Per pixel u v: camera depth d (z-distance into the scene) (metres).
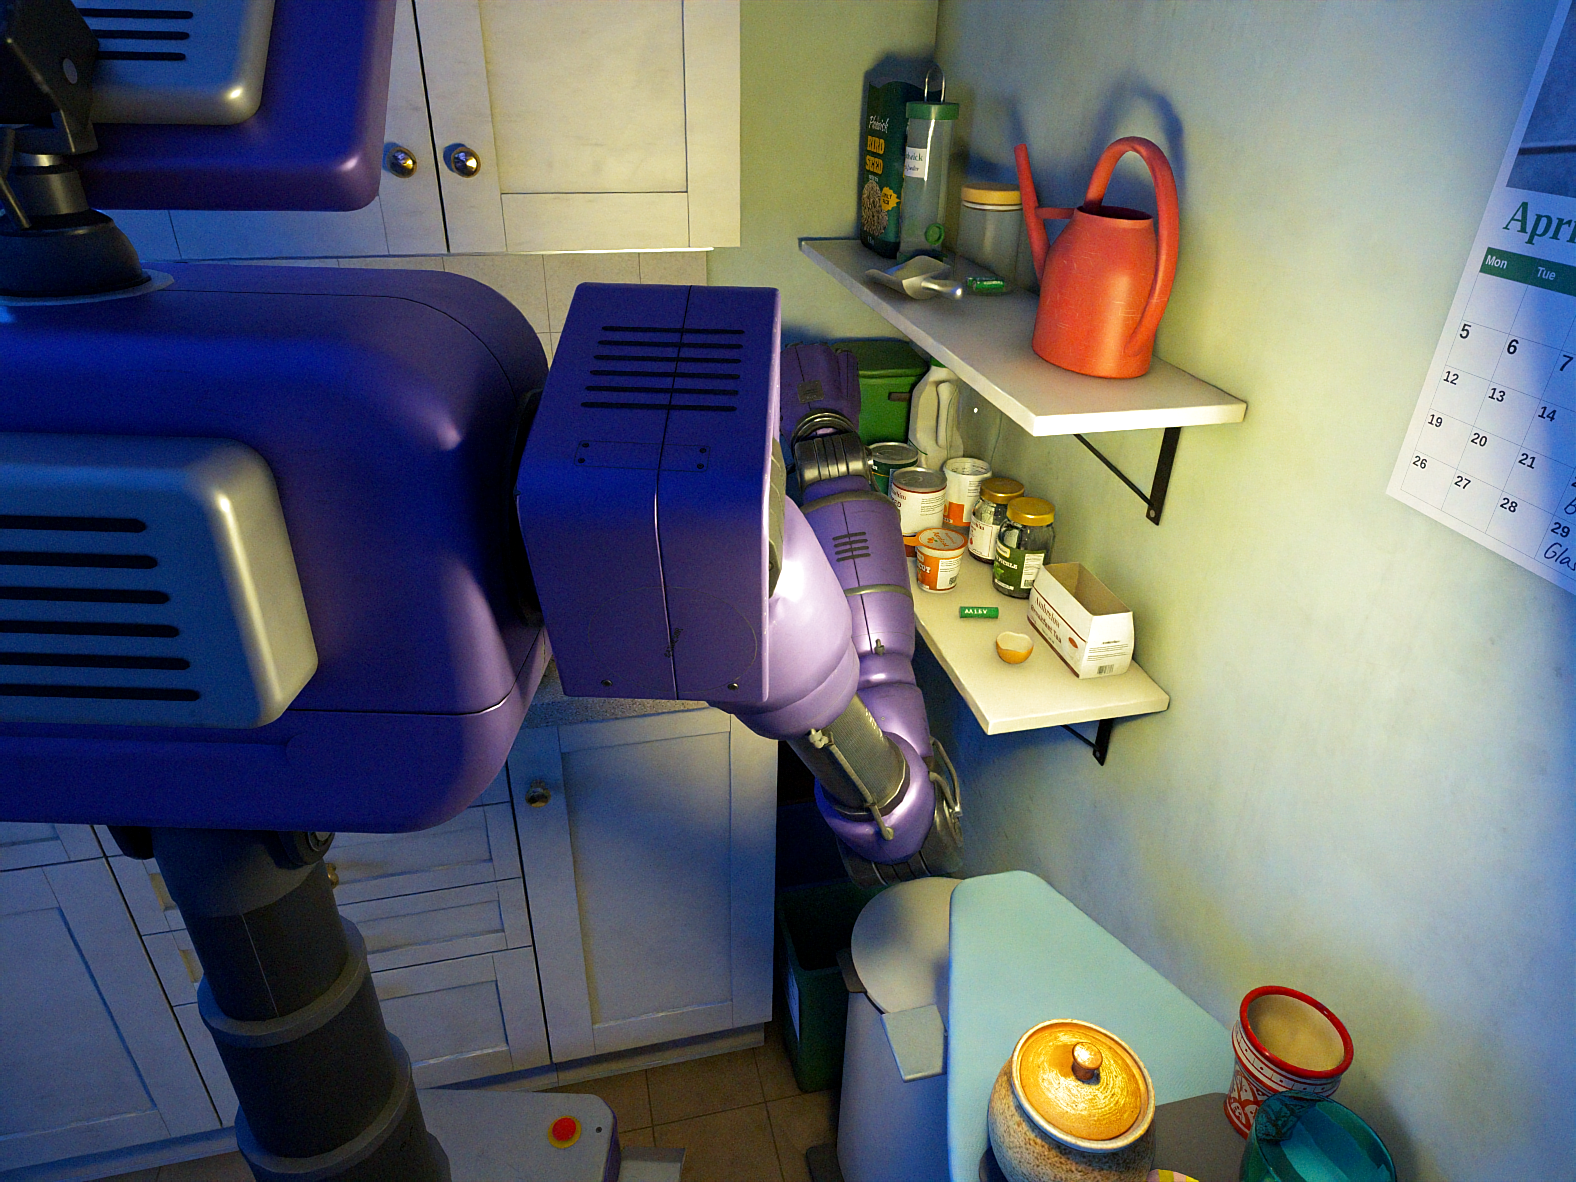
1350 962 0.870
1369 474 0.798
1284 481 0.893
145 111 0.553
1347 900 0.867
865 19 1.509
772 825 1.488
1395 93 0.740
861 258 1.488
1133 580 1.148
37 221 0.532
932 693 1.843
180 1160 1.628
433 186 1.204
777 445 0.651
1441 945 0.774
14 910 1.250
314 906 0.779
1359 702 0.831
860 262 1.461
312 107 0.576
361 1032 0.849
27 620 0.492
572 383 0.545
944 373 1.442
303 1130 0.843
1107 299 0.950
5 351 0.483
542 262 1.563
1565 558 0.640
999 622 1.226
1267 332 0.895
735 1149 1.669
